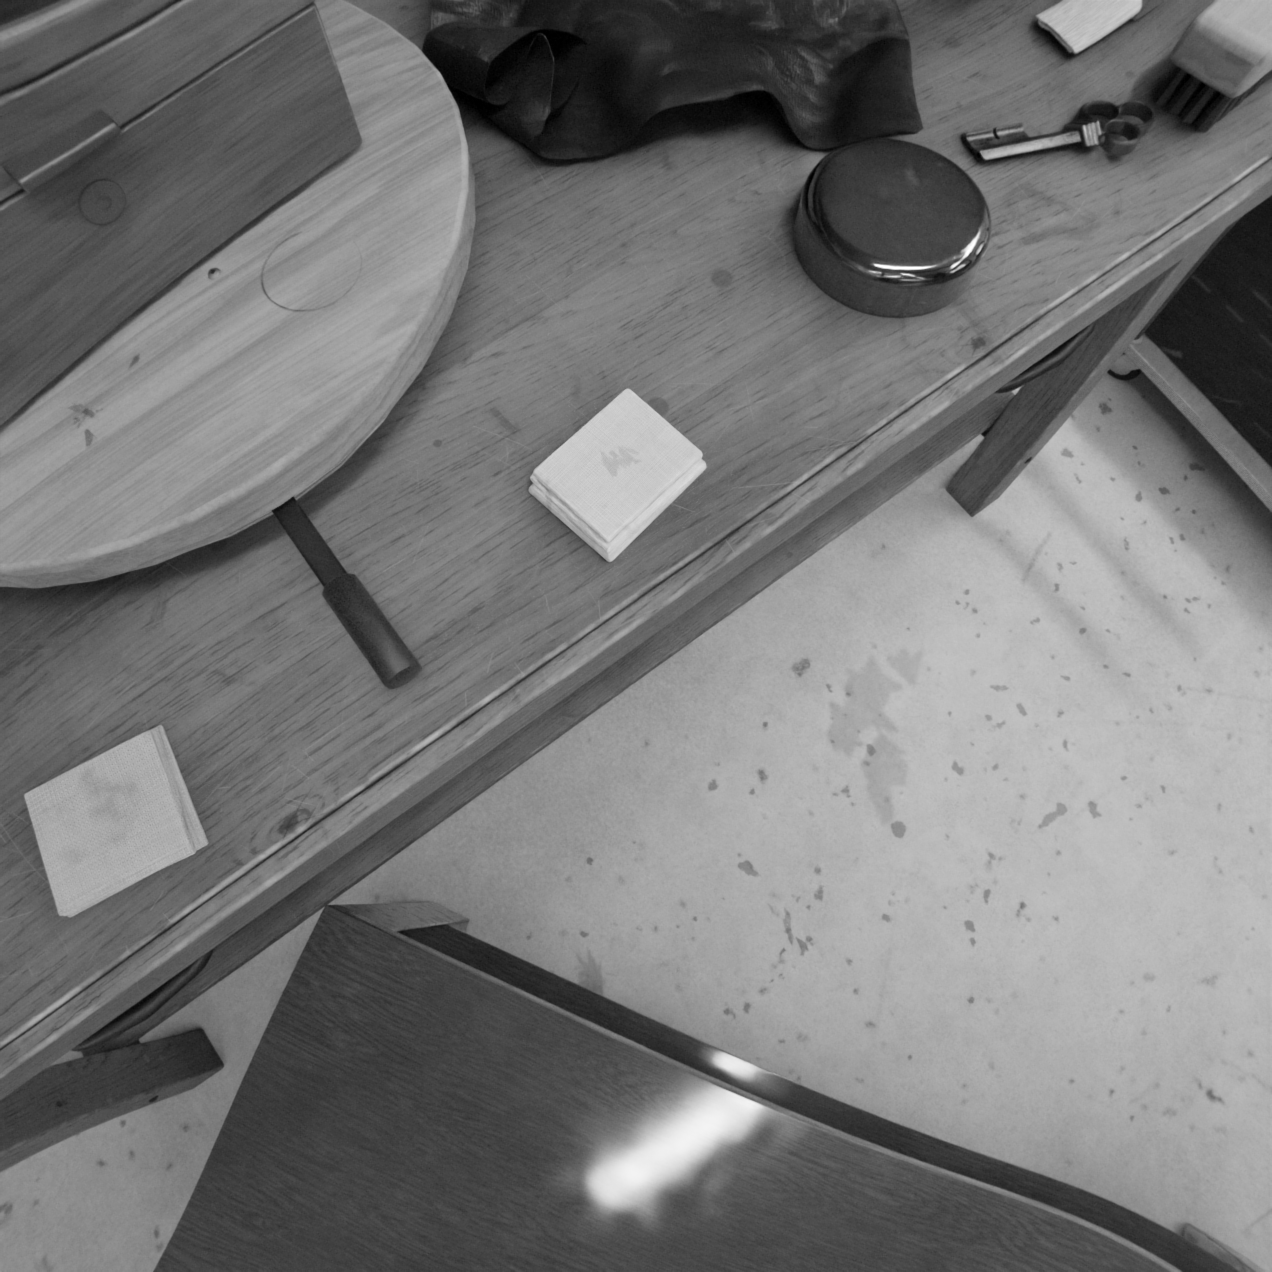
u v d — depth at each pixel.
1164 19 0.537
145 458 0.367
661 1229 0.702
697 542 0.430
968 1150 0.964
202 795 0.395
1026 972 1.173
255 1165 0.716
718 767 1.258
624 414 0.428
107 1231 1.080
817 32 0.522
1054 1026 1.151
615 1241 0.700
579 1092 0.736
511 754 1.064
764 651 1.309
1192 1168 1.091
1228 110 0.508
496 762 1.062
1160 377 1.305
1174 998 1.156
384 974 0.764
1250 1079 1.122
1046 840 1.225
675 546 0.429
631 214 0.488
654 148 0.503
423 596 0.422
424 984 0.762
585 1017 1.013
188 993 0.985
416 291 0.390
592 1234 0.702
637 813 1.240
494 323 0.467
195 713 0.406
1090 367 0.975
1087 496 1.380
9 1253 1.079
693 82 0.463
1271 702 1.279
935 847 1.224
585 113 0.502
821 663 1.302
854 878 1.212
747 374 0.457
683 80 0.464
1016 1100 1.124
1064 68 0.528
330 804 0.394
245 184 0.377
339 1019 0.753
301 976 0.764
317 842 0.389
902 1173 0.713
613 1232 0.702
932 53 0.531
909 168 0.454
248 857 0.387
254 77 0.338
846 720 1.277
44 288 0.337
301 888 1.021
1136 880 1.206
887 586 1.337
